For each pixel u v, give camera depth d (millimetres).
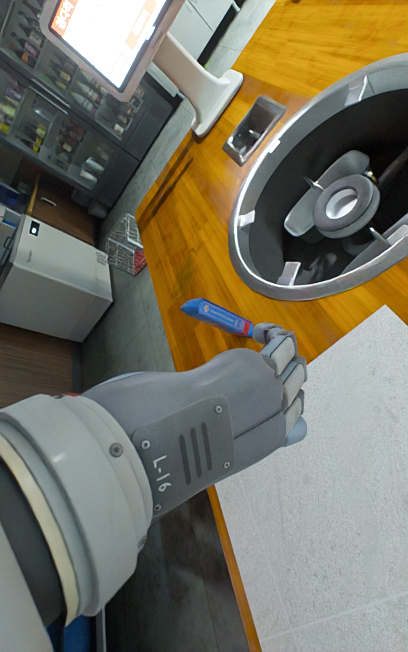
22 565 68
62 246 2791
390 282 338
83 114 3003
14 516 70
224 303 533
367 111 514
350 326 356
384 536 270
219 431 119
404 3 449
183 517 1390
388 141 558
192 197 746
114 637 1469
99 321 2900
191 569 1271
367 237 531
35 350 2678
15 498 73
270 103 620
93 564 73
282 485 352
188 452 111
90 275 2768
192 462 112
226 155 690
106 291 2779
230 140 699
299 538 321
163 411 109
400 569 255
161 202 876
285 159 598
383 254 350
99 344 2726
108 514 77
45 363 2655
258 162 585
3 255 2906
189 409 113
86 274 2738
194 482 114
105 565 75
